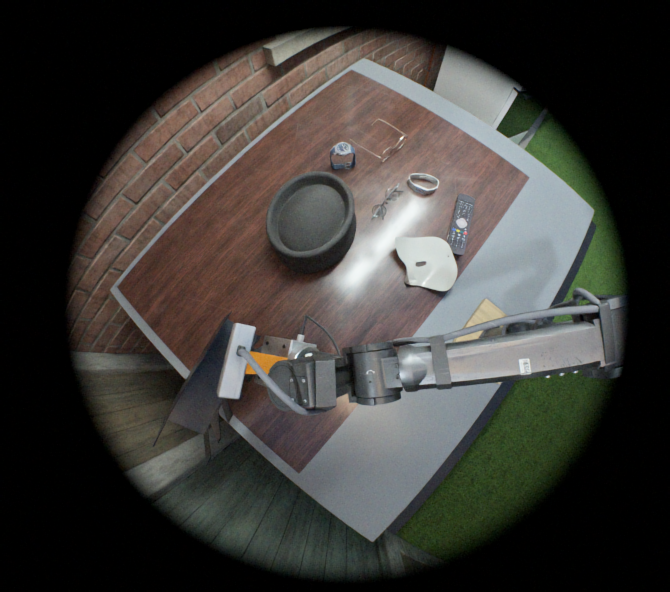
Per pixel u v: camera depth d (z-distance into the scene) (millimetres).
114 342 913
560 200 703
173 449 772
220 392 272
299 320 636
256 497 914
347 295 647
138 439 719
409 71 1343
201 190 712
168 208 773
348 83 787
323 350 622
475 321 618
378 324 633
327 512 1132
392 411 596
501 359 238
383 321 634
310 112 761
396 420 592
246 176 716
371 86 783
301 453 577
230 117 730
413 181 708
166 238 682
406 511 553
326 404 254
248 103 743
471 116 762
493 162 723
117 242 683
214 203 700
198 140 696
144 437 749
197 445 881
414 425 590
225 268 663
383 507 553
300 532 886
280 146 735
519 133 1502
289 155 728
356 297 646
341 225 599
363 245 672
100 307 763
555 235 680
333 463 574
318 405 252
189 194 808
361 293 648
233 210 695
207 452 379
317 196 569
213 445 950
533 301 643
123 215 648
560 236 679
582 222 689
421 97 776
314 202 561
